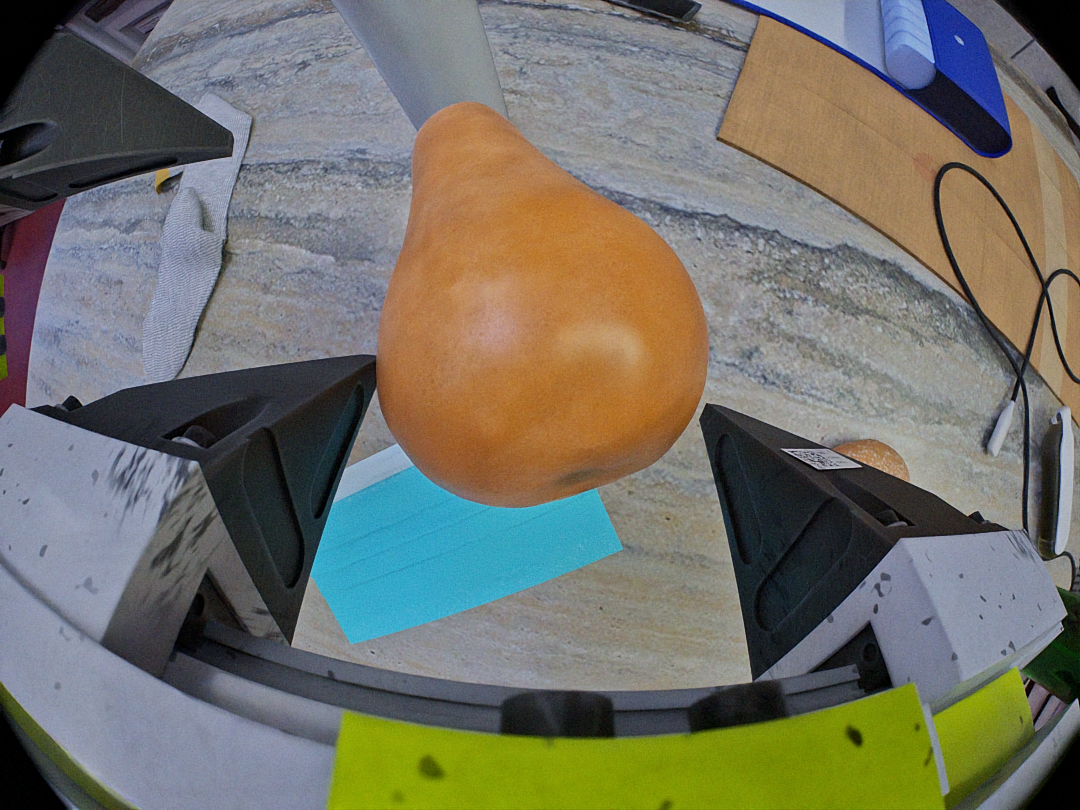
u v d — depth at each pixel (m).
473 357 0.065
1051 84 0.188
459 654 0.242
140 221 0.254
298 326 0.244
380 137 0.238
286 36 0.241
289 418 0.055
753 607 0.070
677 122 0.226
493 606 0.240
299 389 0.065
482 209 0.074
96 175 0.051
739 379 0.228
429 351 0.068
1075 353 0.197
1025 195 0.198
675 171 0.227
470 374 0.066
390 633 0.244
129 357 0.257
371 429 0.242
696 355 0.077
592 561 0.235
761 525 0.074
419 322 0.069
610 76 0.227
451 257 0.069
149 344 0.250
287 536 0.058
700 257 0.227
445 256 0.070
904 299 0.218
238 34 0.245
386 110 0.237
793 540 0.064
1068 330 0.198
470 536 0.236
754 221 0.225
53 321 0.268
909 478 0.203
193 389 0.056
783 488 0.069
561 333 0.065
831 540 0.056
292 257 0.243
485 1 0.230
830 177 0.216
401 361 0.072
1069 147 0.183
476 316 0.065
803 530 0.062
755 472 0.079
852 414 0.223
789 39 0.213
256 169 0.244
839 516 0.055
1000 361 0.212
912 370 0.219
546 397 0.068
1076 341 0.197
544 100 0.230
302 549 0.064
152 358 0.250
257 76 0.244
